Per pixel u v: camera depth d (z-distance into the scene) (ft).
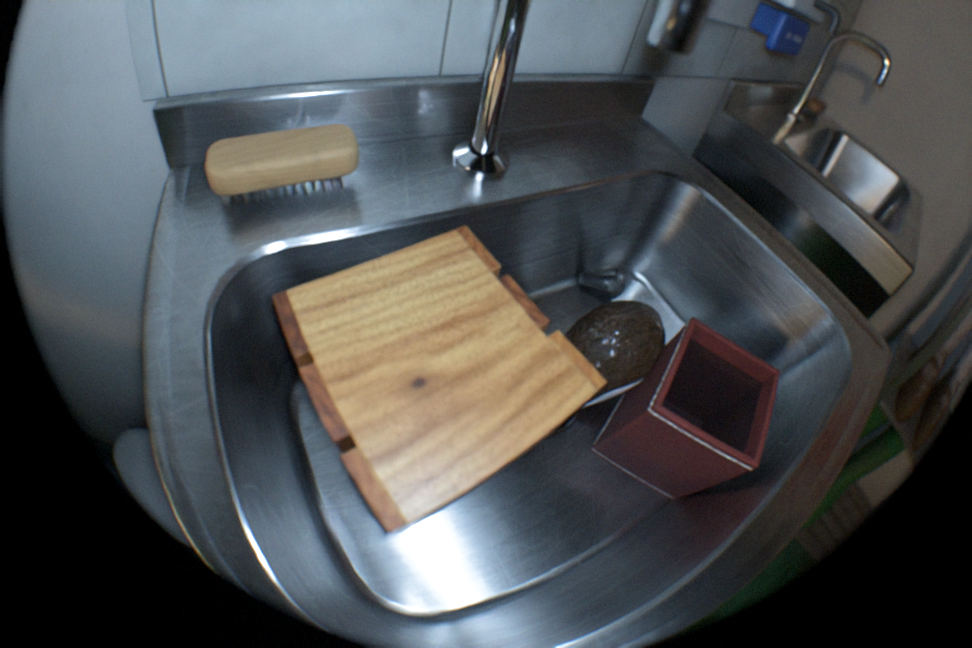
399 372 0.495
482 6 0.897
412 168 0.886
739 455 0.504
